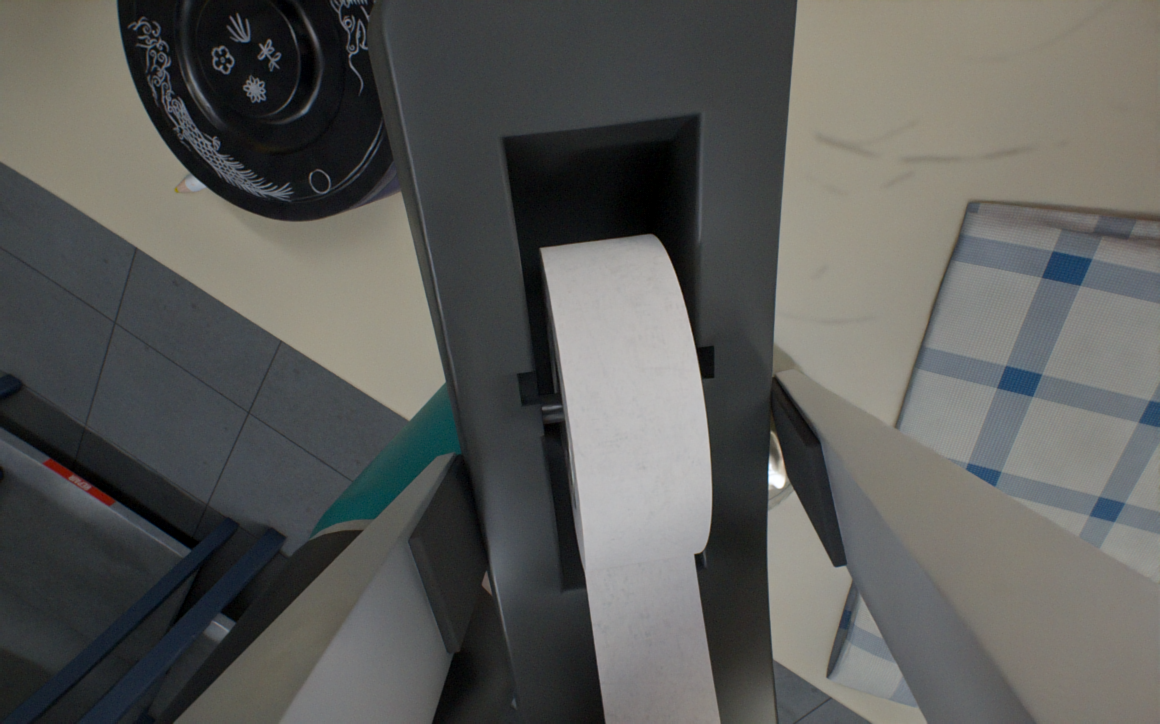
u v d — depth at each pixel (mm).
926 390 332
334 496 1528
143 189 396
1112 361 304
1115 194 285
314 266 391
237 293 411
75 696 1668
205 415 1517
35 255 1441
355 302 394
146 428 1576
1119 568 61
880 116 294
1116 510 334
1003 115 283
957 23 274
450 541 121
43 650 1697
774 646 426
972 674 60
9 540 1640
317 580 101
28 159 406
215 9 286
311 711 77
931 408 335
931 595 67
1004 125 285
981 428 333
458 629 116
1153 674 50
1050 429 324
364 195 306
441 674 110
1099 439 321
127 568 1586
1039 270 297
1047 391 317
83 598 1673
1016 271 300
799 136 304
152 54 308
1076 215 289
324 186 308
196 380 1480
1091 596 59
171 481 1630
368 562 102
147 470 1634
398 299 387
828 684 428
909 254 314
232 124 313
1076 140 281
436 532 116
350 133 296
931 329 321
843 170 306
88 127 388
